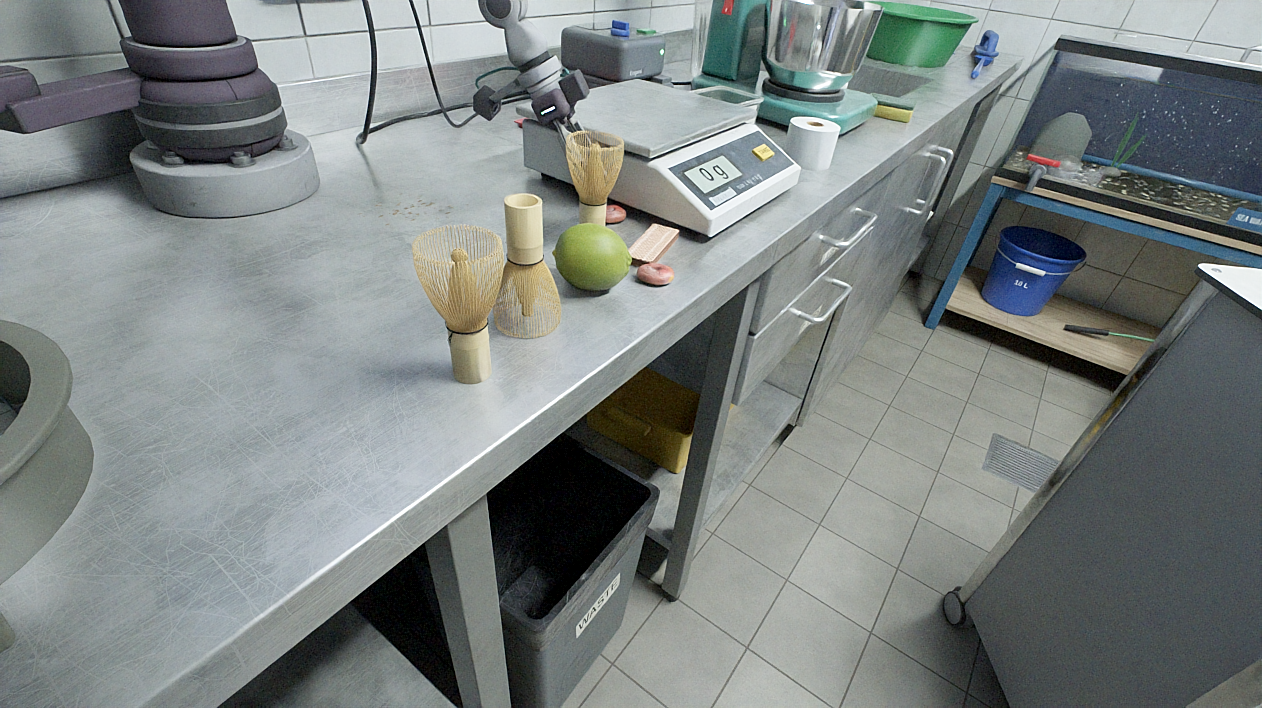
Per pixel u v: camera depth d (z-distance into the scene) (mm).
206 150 587
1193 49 1762
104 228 573
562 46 1006
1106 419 915
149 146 620
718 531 1436
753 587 1324
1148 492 837
